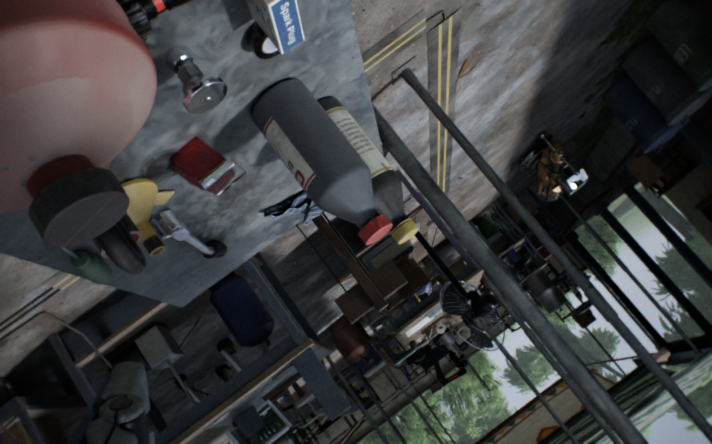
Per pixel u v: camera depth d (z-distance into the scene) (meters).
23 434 3.121
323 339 8.011
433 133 4.167
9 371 3.177
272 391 3.370
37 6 0.371
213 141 0.952
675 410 28.669
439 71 3.400
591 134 7.855
